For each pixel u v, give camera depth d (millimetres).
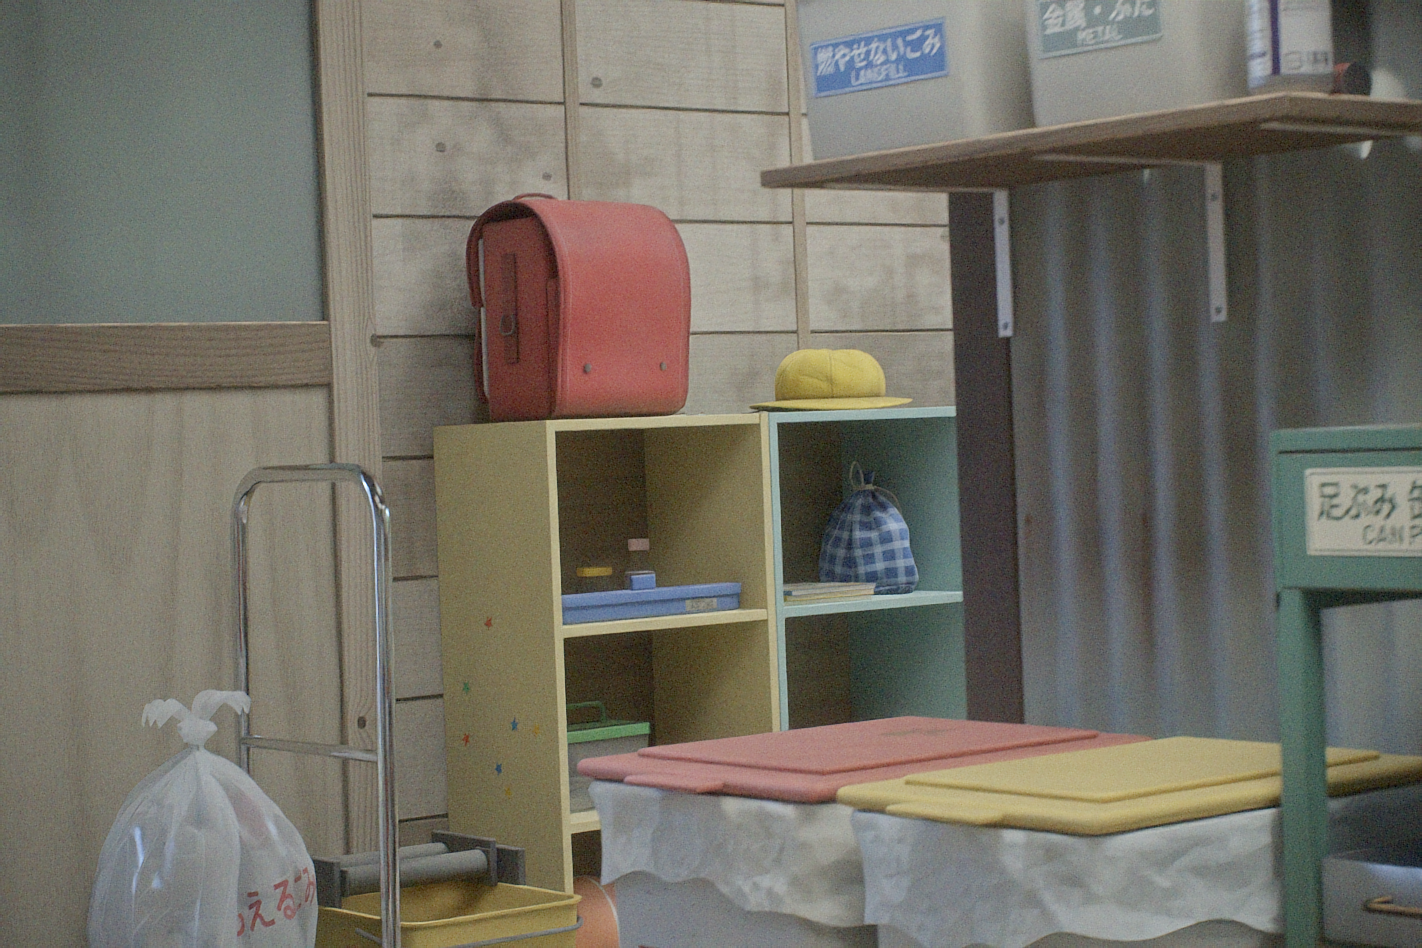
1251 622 2607
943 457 4715
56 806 3953
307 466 3805
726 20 4782
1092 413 2753
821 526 4879
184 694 4076
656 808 2475
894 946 2267
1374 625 2504
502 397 4324
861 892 2354
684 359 4397
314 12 4218
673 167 4710
